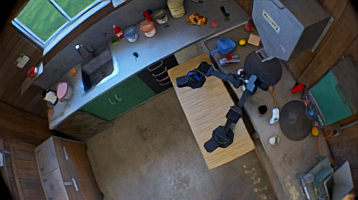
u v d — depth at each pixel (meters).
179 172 2.268
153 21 1.910
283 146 1.342
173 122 2.479
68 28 1.525
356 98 0.579
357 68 0.611
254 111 1.484
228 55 1.587
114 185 2.377
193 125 1.737
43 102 2.208
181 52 1.866
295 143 1.321
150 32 1.776
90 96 1.796
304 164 1.244
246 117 1.986
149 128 2.523
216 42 1.746
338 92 0.622
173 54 1.839
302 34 0.734
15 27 1.040
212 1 1.840
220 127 1.670
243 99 1.251
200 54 2.051
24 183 1.433
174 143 2.394
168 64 1.963
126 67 1.794
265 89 1.236
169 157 2.352
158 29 1.856
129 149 2.493
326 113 0.842
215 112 1.729
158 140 2.449
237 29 1.746
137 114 2.622
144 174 2.347
